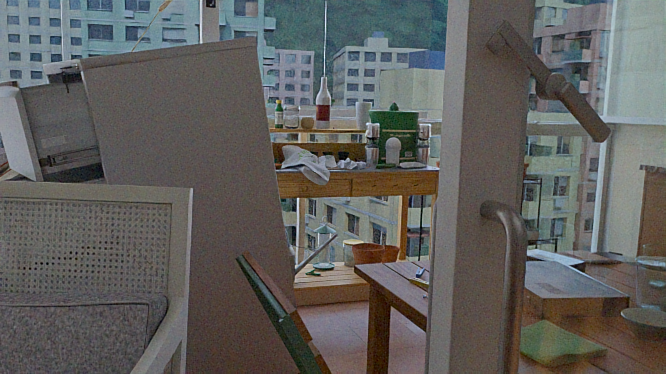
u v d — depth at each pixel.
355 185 3.032
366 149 3.149
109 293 1.355
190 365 2.087
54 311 1.295
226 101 2.042
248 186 2.137
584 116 0.477
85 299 1.315
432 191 3.179
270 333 2.277
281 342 2.314
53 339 1.279
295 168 3.014
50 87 1.736
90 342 1.277
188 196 1.409
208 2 2.739
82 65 1.745
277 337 2.300
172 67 1.912
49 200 1.435
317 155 3.278
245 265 1.259
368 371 1.675
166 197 1.412
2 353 1.282
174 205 1.410
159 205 1.413
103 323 1.284
